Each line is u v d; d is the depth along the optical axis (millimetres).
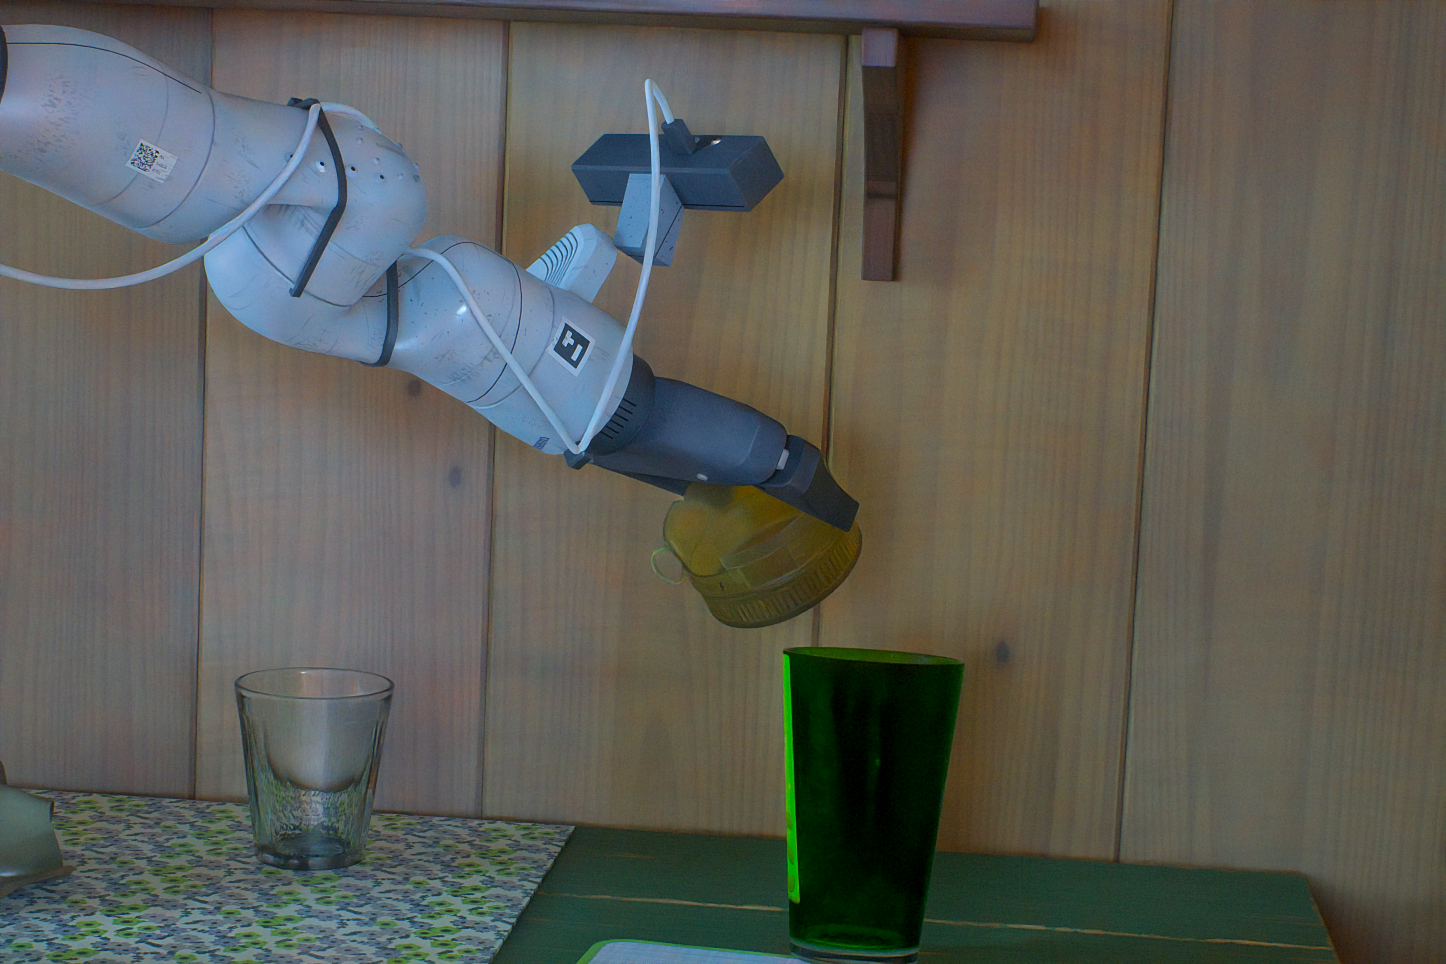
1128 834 1635
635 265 1624
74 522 1674
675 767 1656
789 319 1619
